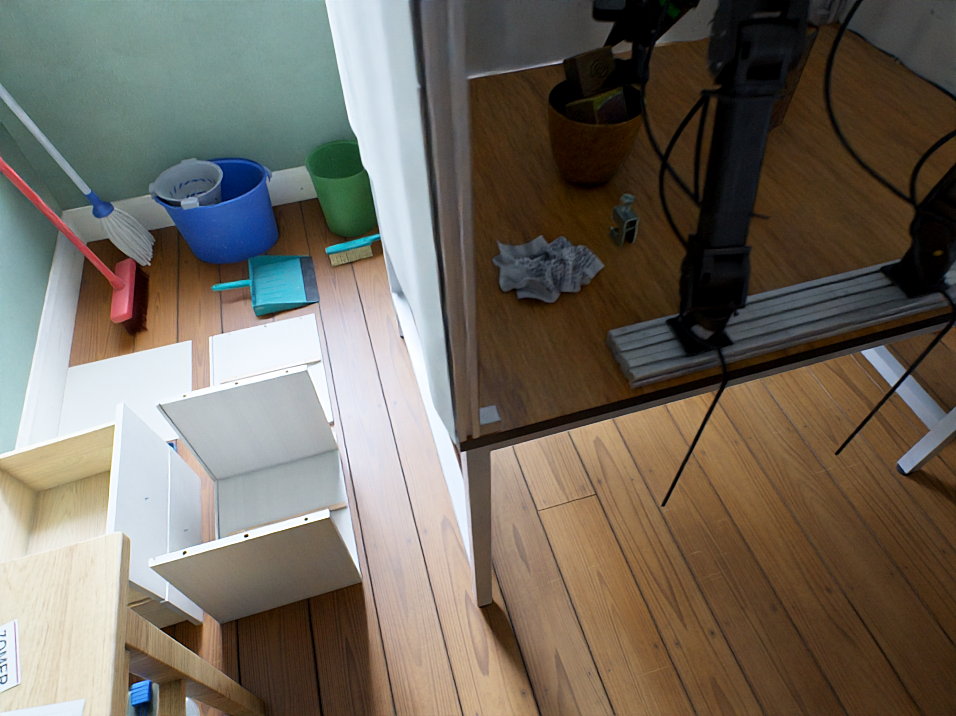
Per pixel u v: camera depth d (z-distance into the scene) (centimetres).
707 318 82.6
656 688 134.6
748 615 143.6
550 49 143.8
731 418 177.1
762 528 156.6
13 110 178.3
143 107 202.6
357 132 116.6
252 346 195.8
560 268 97.7
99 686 66.4
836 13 154.3
